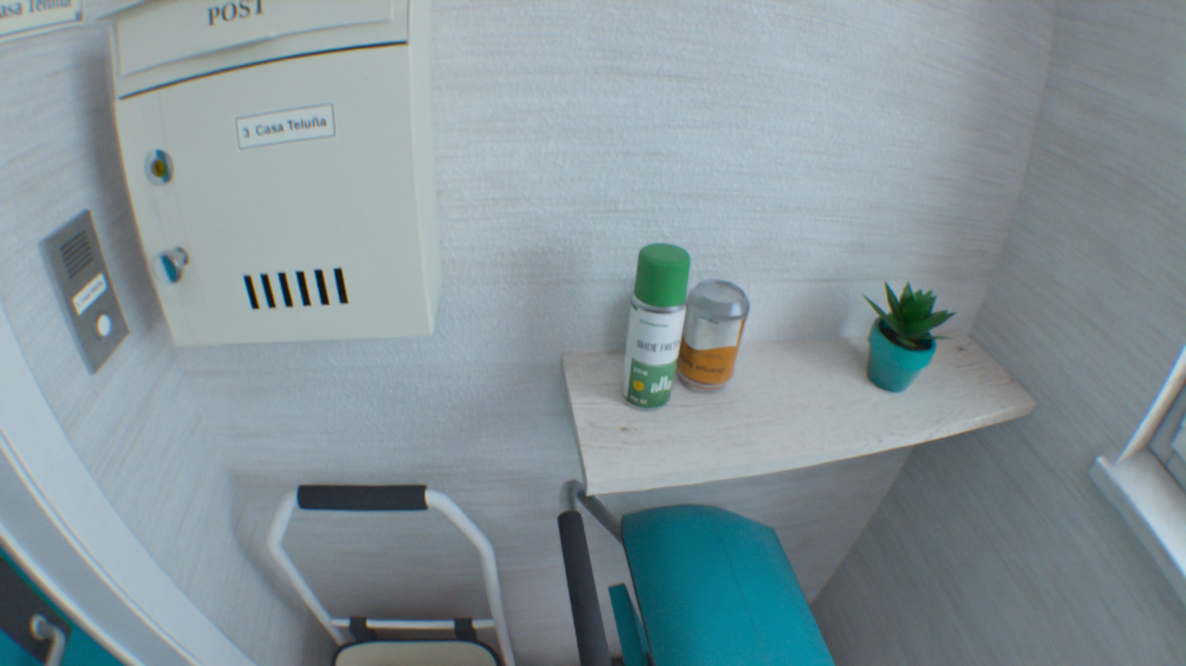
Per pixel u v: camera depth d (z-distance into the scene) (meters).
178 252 0.358
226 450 0.625
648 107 0.481
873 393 0.581
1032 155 0.561
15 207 0.235
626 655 0.614
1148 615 0.314
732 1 0.429
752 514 0.891
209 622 0.477
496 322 0.587
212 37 0.278
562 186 0.513
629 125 0.489
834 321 0.670
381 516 0.741
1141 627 0.319
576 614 0.466
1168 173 0.328
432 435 0.664
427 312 0.442
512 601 0.934
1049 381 0.566
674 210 0.547
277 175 0.351
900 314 0.546
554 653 1.115
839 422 0.535
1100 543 0.433
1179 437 0.382
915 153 0.546
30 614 0.260
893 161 0.549
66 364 0.316
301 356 0.566
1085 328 0.498
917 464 0.870
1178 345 0.339
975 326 0.725
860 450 0.514
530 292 0.573
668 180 0.527
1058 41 0.452
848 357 0.645
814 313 0.656
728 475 0.490
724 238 0.574
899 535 0.905
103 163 0.359
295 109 0.327
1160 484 0.389
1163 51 0.281
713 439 0.510
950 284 0.674
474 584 0.881
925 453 0.849
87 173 0.335
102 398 0.370
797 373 0.610
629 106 0.478
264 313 0.412
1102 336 0.467
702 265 0.589
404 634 0.976
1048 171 0.536
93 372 0.351
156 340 0.484
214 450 0.606
